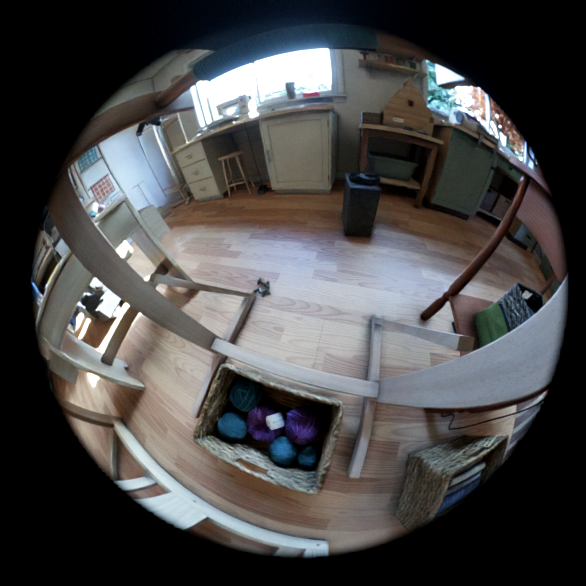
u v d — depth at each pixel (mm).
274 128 897
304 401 417
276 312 627
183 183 1794
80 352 214
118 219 309
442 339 155
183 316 329
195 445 325
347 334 542
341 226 958
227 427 306
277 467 253
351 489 229
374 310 586
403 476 219
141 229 421
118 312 690
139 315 681
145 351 544
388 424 343
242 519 148
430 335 185
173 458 274
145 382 452
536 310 172
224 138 1264
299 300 651
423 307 562
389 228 915
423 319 521
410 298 597
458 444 193
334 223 986
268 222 1076
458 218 1003
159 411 384
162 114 121
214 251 939
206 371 495
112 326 644
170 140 1385
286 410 402
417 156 1084
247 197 1484
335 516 164
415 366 434
